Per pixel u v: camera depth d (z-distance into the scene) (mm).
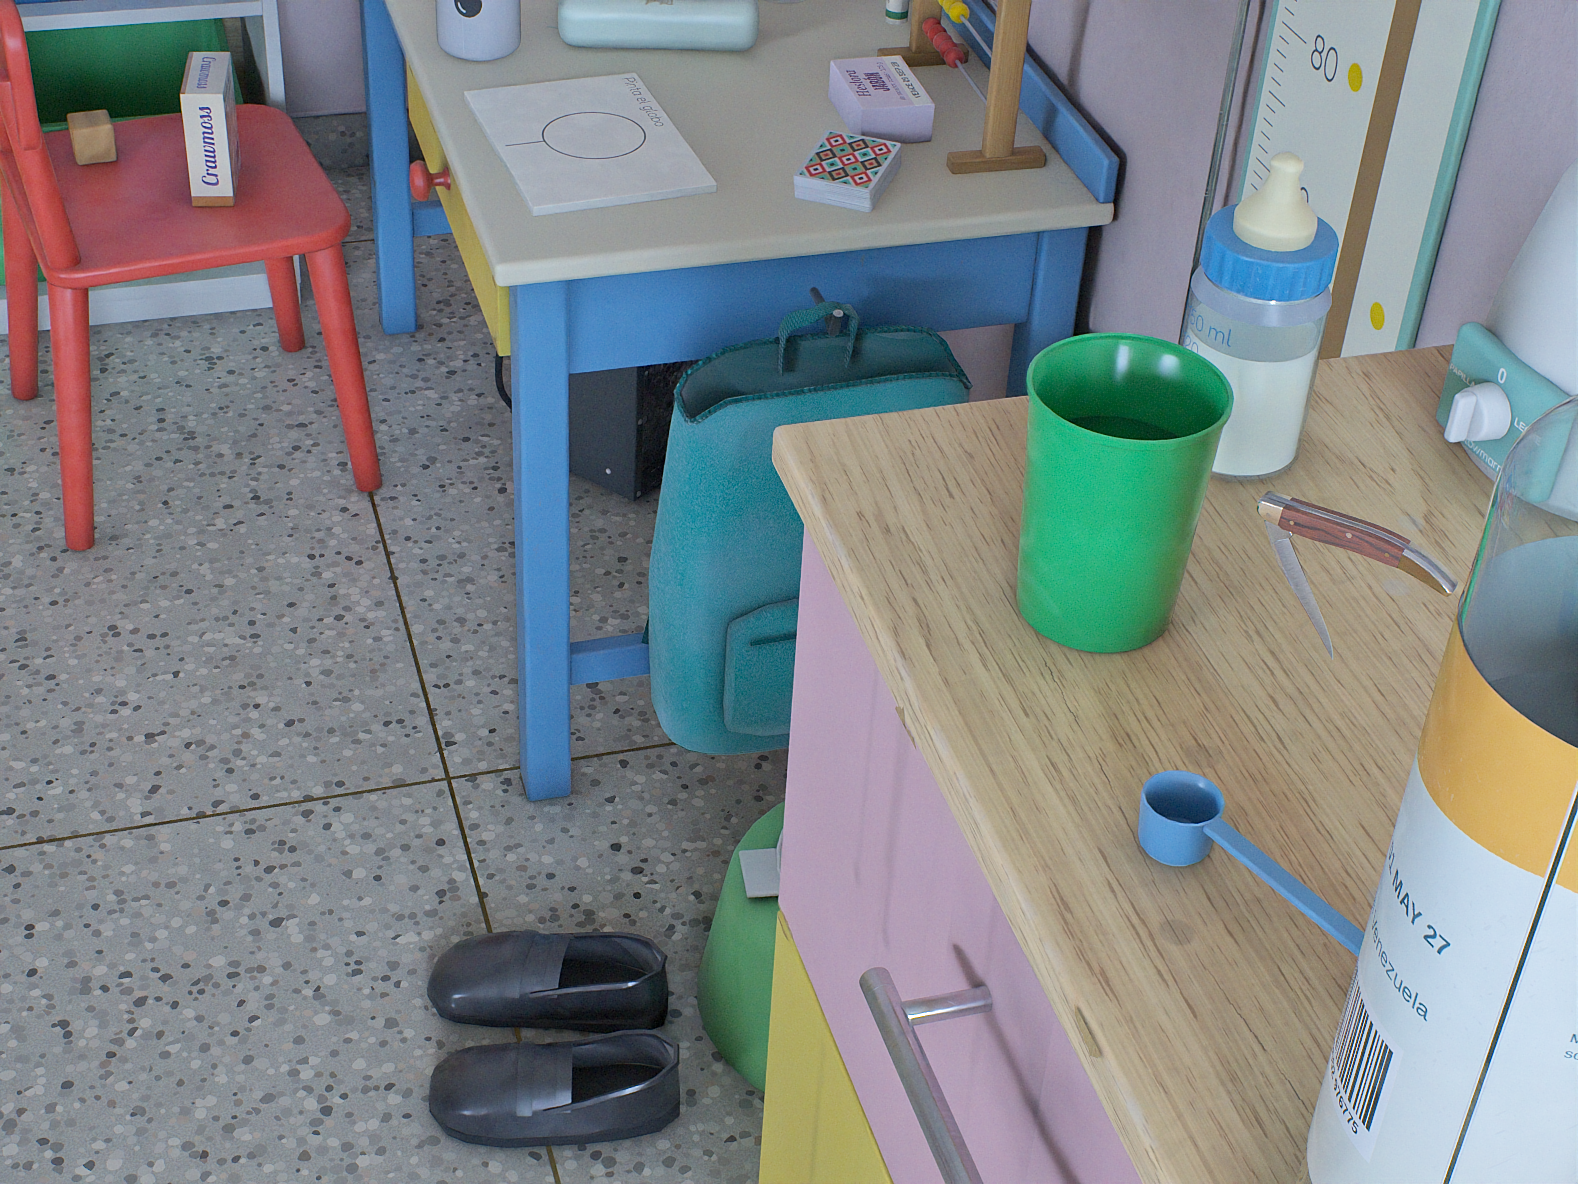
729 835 2073
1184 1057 719
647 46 2038
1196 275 946
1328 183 1536
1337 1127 608
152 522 2403
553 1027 1878
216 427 2547
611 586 2354
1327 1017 735
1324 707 857
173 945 1936
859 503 946
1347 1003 604
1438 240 1428
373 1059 1849
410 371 2656
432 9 2094
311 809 2074
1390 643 889
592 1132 1782
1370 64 1466
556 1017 1872
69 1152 1764
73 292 2210
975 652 873
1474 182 1388
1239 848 762
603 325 1827
